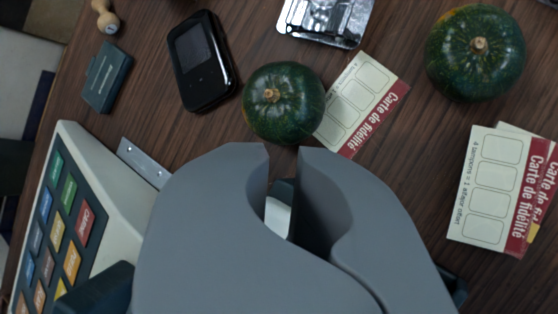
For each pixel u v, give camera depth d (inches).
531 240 8.68
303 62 12.66
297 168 5.89
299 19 11.39
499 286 9.78
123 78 16.66
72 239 14.11
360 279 2.79
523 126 9.53
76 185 14.21
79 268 13.45
